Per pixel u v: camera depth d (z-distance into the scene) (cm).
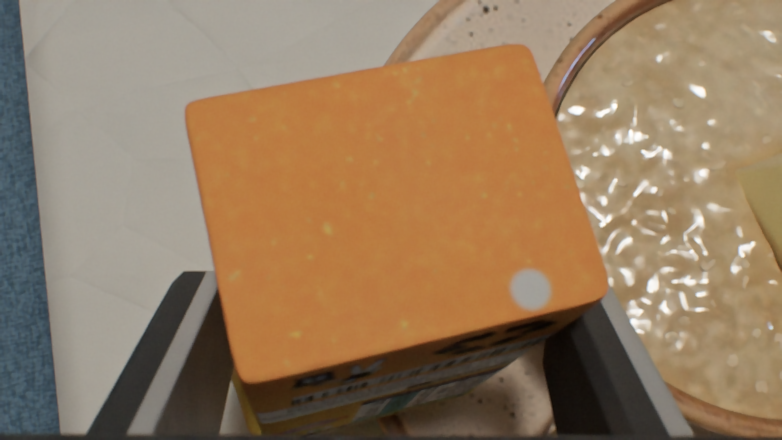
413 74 12.5
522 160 12.2
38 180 24.8
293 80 25.6
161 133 25.1
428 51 24.2
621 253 18.7
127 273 24.1
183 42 25.9
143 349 12.2
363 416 19.1
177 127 25.2
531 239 11.8
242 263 11.3
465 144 12.2
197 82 25.6
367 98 12.2
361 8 26.2
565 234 11.9
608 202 18.9
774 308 18.3
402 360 12.1
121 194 24.7
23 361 23.9
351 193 11.7
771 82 19.5
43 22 26.1
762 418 17.5
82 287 24.0
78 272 24.1
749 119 19.3
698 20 20.1
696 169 19.0
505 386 22.3
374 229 11.6
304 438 8.5
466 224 11.8
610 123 19.4
